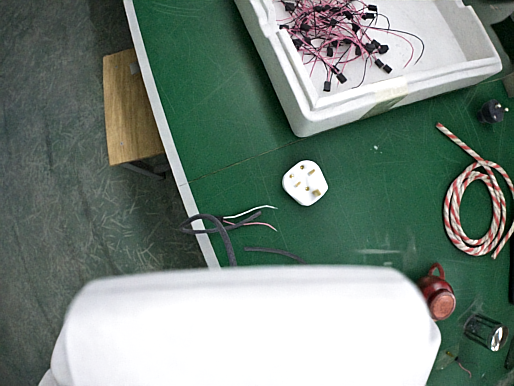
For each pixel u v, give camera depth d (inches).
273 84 15.62
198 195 15.73
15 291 42.62
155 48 15.67
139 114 27.19
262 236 15.88
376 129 16.32
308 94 12.56
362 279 2.05
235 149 15.86
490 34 17.14
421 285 14.75
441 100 16.64
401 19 15.69
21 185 43.07
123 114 27.09
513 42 17.34
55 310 43.17
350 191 16.18
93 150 44.06
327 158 16.13
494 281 16.74
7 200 42.80
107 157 44.20
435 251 16.45
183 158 15.70
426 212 16.44
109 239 44.06
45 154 43.47
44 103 43.49
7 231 42.72
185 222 11.67
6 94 42.85
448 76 13.35
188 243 44.79
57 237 43.47
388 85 12.76
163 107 15.67
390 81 12.77
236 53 15.93
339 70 15.15
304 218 16.02
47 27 43.47
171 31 15.74
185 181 15.66
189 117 15.75
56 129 43.64
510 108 17.07
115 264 44.06
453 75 13.36
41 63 43.43
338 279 2.03
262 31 13.35
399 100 14.43
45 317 42.99
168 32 15.73
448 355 16.48
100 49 44.23
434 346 4.52
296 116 13.93
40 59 43.41
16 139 43.04
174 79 15.72
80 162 43.90
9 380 41.77
